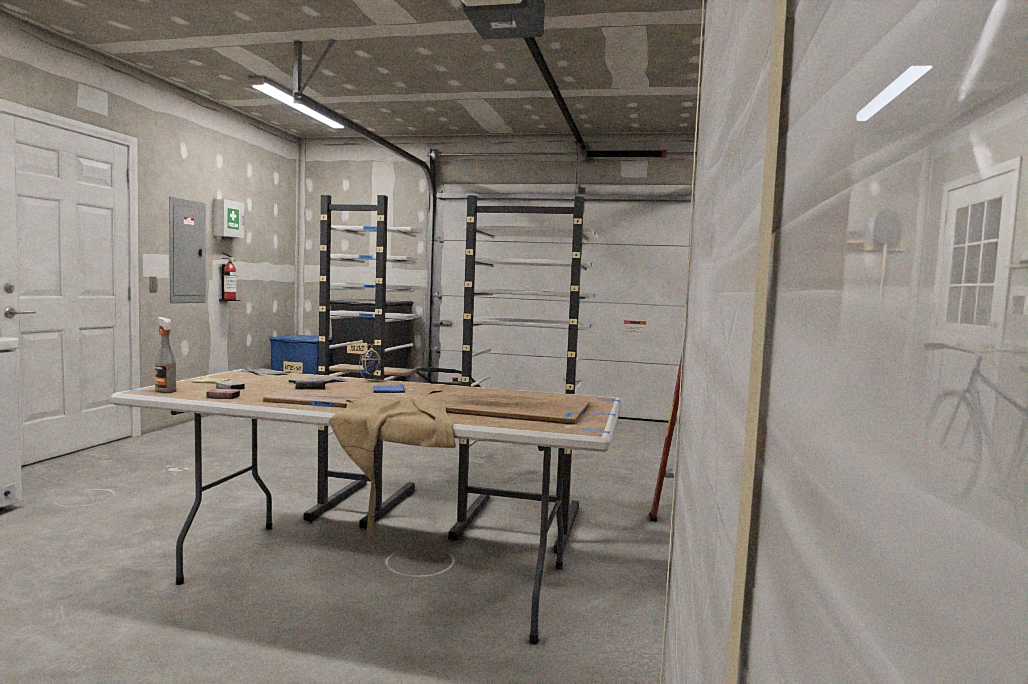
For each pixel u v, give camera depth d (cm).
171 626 208.7
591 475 400.2
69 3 325.5
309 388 252.6
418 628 214.8
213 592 232.7
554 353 588.0
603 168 570.9
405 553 274.2
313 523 303.3
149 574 244.1
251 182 561.2
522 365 595.4
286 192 615.3
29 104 356.7
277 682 182.4
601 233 569.7
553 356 588.4
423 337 620.9
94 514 301.4
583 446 191.4
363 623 216.4
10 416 295.8
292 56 397.0
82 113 390.9
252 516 308.6
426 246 612.8
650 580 257.5
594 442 190.6
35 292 368.5
